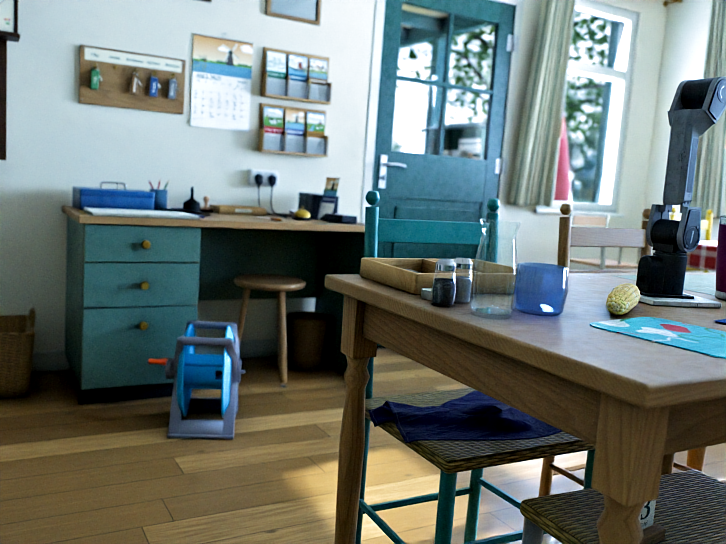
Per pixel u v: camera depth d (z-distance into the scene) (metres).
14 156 2.940
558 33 4.129
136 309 2.697
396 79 3.787
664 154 4.752
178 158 3.275
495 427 1.435
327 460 2.345
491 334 0.970
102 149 3.106
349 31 3.611
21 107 2.927
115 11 3.052
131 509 1.916
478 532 1.925
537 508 1.096
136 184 3.199
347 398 1.429
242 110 3.385
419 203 3.984
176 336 2.790
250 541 1.793
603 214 4.673
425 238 1.647
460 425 1.440
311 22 3.485
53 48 2.954
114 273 2.638
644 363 0.843
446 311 1.102
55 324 3.113
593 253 4.722
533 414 0.967
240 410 2.778
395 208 3.907
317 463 2.314
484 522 1.985
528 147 4.155
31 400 2.722
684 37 4.619
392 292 1.256
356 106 3.692
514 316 1.100
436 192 4.021
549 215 4.476
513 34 4.129
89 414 2.616
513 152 4.258
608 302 1.150
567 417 0.912
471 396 1.642
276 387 3.113
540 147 4.219
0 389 2.690
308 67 3.516
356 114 3.698
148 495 2.004
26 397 2.753
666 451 0.858
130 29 3.092
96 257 2.598
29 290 3.042
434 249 4.073
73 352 2.844
